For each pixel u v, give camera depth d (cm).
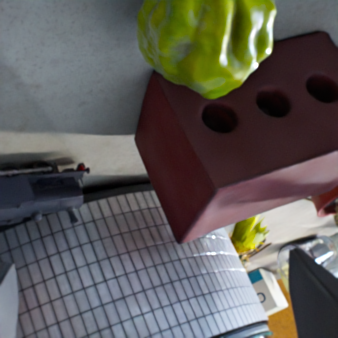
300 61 20.7
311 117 19.5
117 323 23.0
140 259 24.7
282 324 96.1
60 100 18.9
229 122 19.6
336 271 70.7
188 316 24.3
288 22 20.4
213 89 14.5
